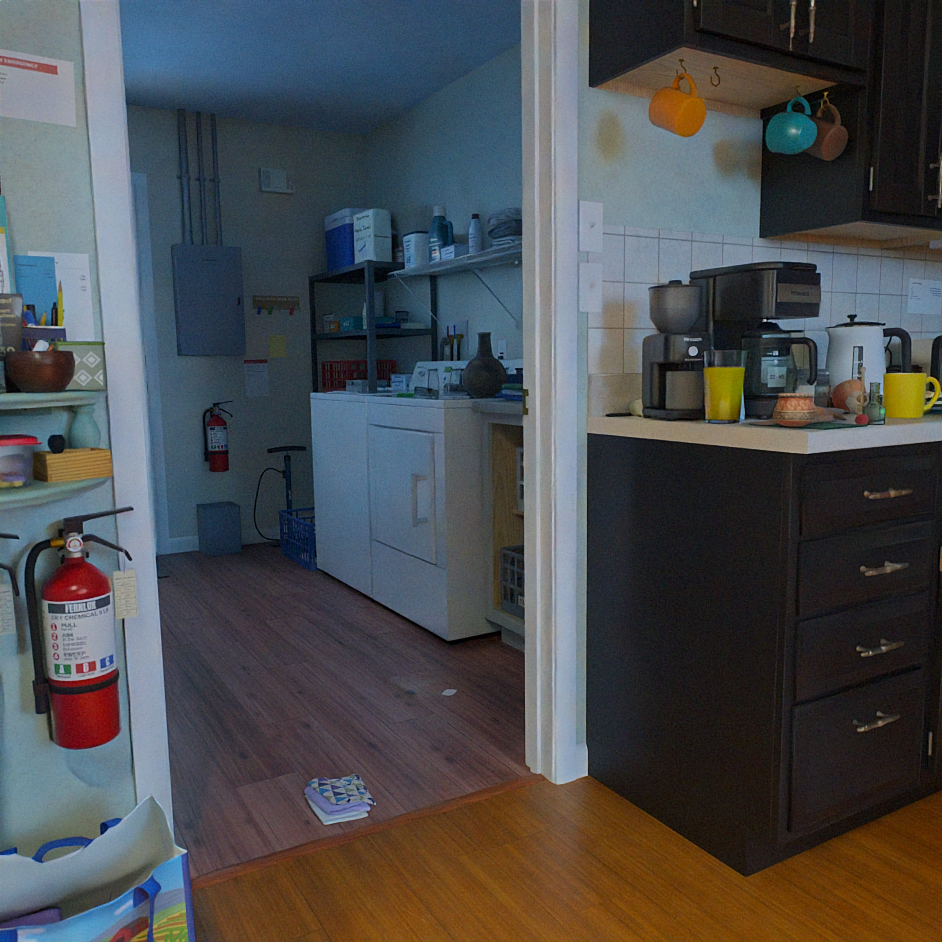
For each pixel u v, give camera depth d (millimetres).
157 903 1253
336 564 4071
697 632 1785
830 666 1633
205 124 4699
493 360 3201
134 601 1499
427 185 4529
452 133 4260
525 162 2010
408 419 3267
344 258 4763
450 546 3092
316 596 3889
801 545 1570
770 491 1590
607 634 2048
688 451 1765
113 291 1477
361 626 3429
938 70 2069
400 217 4835
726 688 1726
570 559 2053
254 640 3272
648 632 1919
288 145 4942
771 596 1608
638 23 1791
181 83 4175
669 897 1663
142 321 4646
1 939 1107
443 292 4472
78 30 1421
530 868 1765
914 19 2006
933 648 1842
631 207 2050
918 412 1808
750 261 2269
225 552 4795
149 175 4583
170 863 1255
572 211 1945
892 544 1692
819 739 1641
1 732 1479
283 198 4961
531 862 1786
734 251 2235
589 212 1984
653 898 1660
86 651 1416
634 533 1933
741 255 2249
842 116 2036
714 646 1746
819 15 1848
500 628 3244
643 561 1914
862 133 1995
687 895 1668
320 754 2299
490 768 2205
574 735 2120
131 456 1522
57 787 1535
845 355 2139
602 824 1930
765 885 1697
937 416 1867
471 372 3187
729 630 1707
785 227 2201
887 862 1768
